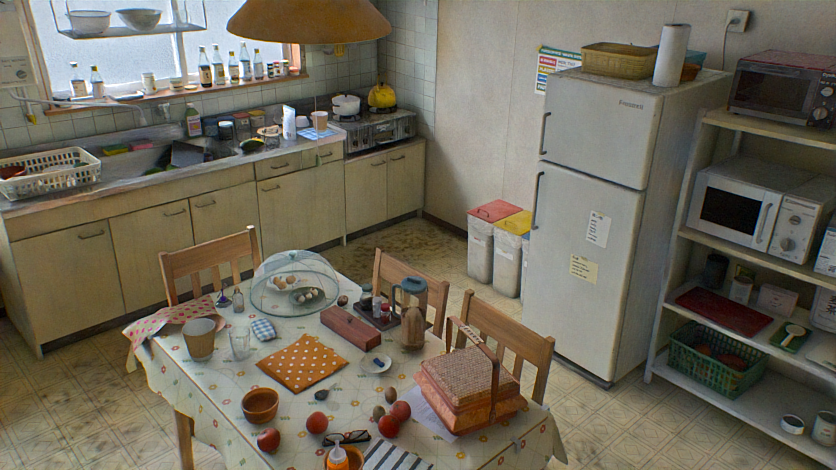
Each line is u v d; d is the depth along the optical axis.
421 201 4.836
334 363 2.190
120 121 3.738
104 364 3.327
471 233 4.010
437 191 4.717
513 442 1.914
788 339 2.803
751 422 2.926
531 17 3.718
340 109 4.304
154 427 2.940
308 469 1.808
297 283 2.652
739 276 3.084
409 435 1.924
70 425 2.959
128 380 3.218
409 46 4.517
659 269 3.132
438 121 4.510
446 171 4.587
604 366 3.150
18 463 2.779
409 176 4.664
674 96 2.664
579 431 2.957
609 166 2.826
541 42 3.711
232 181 3.714
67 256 3.254
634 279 2.983
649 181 2.772
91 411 3.034
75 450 2.831
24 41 3.220
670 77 2.707
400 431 1.938
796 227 2.596
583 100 2.834
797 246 2.613
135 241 3.450
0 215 3.032
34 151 3.487
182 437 2.614
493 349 3.472
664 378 3.308
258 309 2.489
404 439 1.910
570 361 3.351
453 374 1.980
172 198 3.509
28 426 2.959
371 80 4.836
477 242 3.992
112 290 3.457
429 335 2.366
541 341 2.141
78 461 2.779
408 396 2.072
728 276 3.281
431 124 4.562
